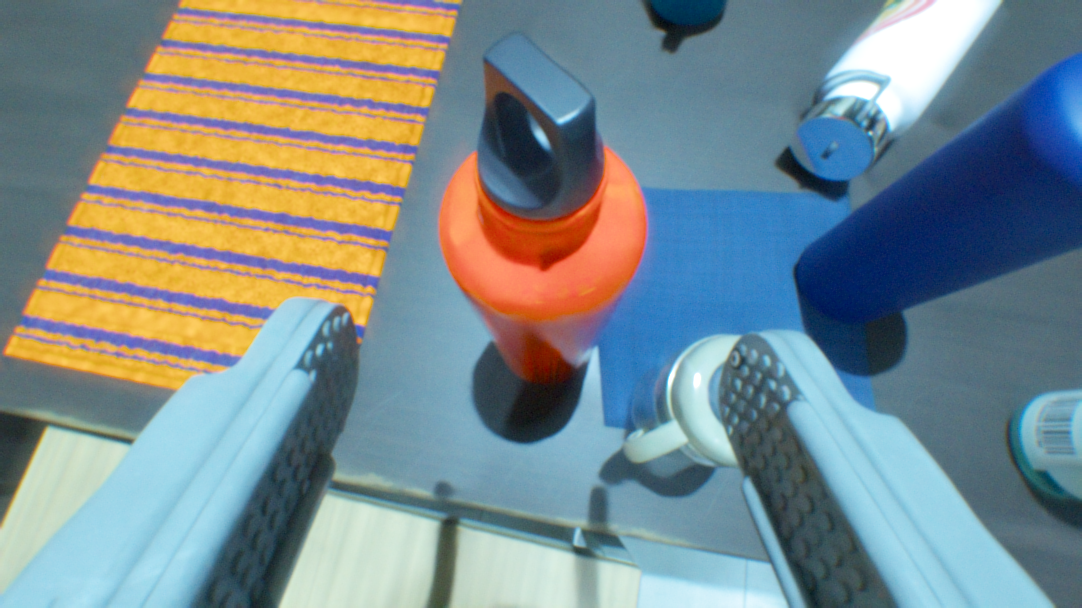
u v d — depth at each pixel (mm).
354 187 379
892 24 331
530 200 115
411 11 431
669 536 302
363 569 363
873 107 310
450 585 358
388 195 376
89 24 448
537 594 354
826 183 371
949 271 231
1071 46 401
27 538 377
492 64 95
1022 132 175
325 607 356
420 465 320
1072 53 399
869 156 317
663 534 302
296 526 74
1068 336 329
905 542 56
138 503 51
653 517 305
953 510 60
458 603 354
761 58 408
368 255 362
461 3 438
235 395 65
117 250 371
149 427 60
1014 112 180
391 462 321
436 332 346
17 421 766
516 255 138
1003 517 297
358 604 356
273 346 75
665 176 377
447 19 427
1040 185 173
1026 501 300
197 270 363
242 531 61
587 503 309
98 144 406
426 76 409
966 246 213
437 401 332
